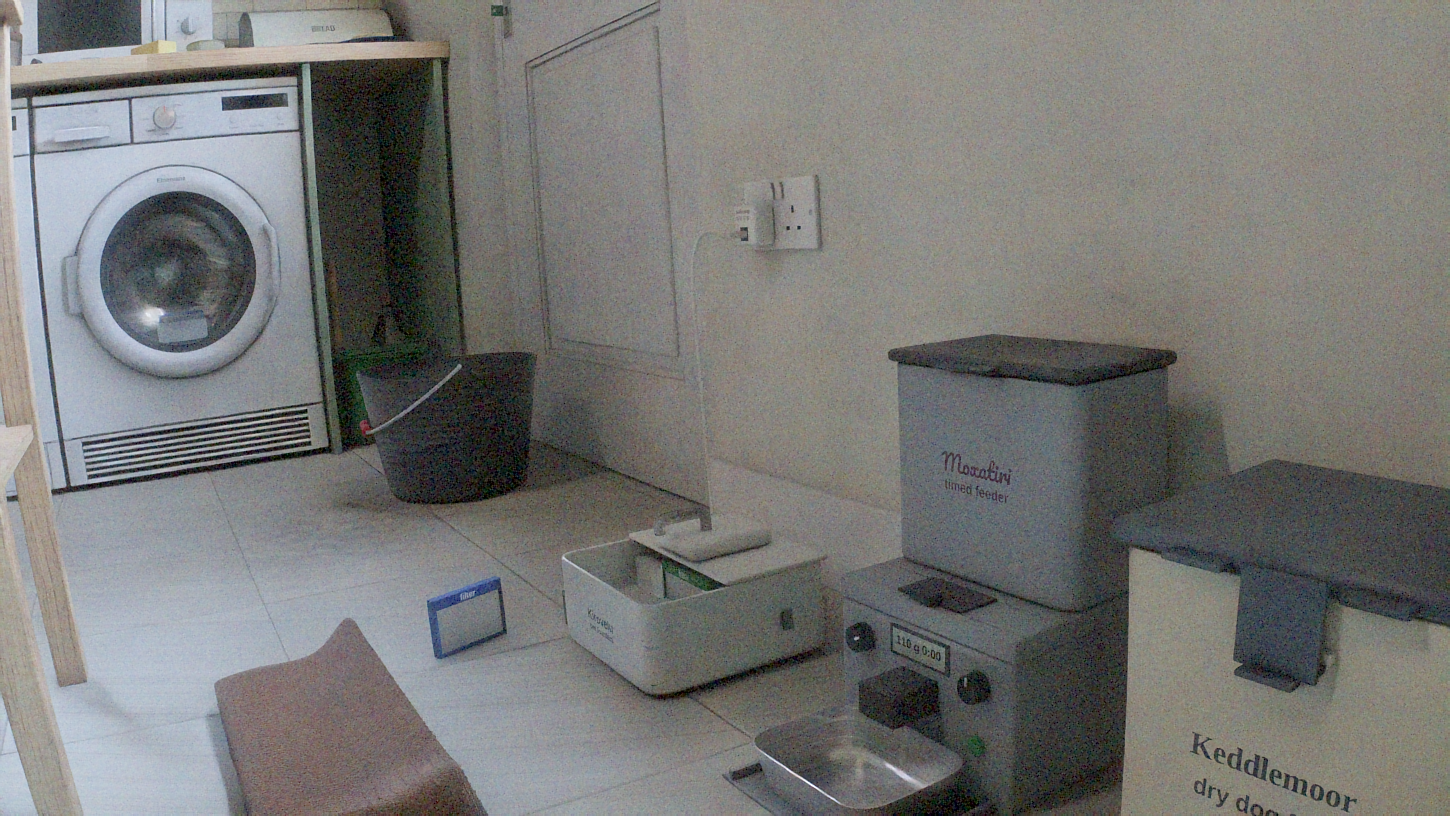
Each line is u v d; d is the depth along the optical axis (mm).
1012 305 954
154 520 1740
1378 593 424
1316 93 651
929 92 1005
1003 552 772
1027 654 696
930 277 1046
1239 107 710
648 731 913
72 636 1013
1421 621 407
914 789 765
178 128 2020
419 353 2383
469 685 1027
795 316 1261
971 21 939
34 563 986
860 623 833
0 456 794
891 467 1141
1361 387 655
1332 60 634
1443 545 454
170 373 2040
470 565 1425
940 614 754
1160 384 743
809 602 1045
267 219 2151
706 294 1434
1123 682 764
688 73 1509
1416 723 411
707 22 1335
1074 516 712
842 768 809
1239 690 506
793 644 1041
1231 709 511
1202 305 770
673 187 1593
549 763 860
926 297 1056
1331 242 662
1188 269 777
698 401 1615
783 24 1194
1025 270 933
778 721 916
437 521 1662
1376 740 432
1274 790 489
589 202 1869
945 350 826
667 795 798
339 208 2768
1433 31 561
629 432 1841
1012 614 737
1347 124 634
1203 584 521
